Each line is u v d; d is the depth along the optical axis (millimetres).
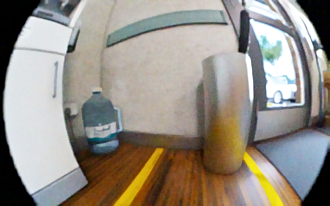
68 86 401
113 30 617
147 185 286
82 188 186
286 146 266
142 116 617
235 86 260
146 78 584
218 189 231
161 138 591
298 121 311
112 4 572
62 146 166
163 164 424
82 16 336
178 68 533
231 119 277
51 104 146
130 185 276
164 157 485
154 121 601
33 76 71
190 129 553
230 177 271
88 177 259
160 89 570
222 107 292
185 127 559
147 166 407
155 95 581
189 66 517
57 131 159
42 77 105
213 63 295
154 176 340
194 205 187
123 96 639
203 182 283
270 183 144
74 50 394
